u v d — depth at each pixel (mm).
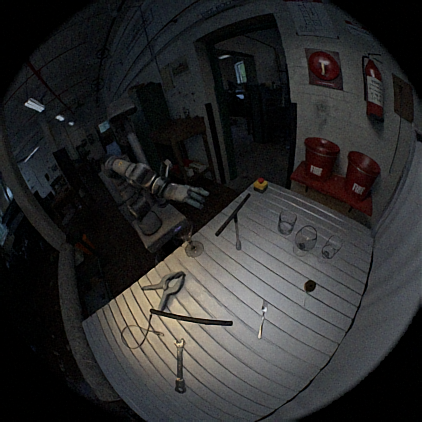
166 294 499
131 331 396
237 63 5189
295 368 195
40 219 968
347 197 693
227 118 1729
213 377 240
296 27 319
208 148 1978
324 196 1105
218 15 521
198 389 196
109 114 478
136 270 1454
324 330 268
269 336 334
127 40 1352
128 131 614
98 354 258
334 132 734
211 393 177
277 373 204
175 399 144
